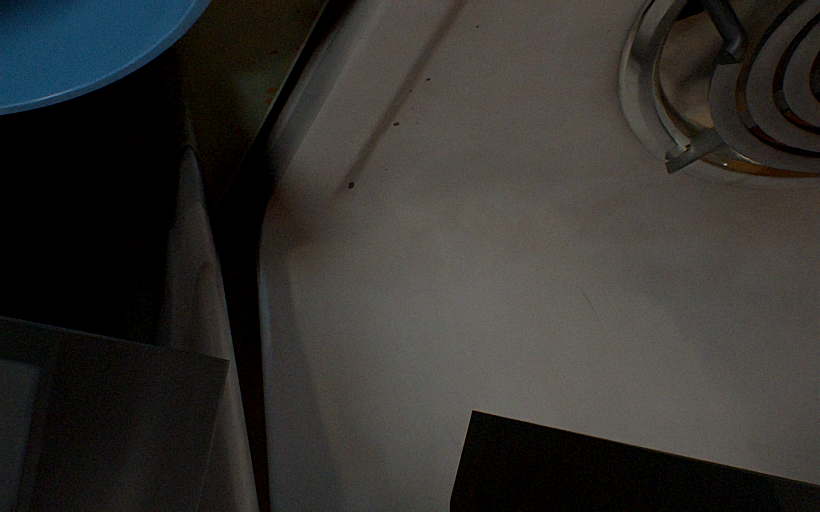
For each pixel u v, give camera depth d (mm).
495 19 530
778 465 652
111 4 442
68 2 447
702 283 659
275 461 572
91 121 483
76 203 467
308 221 592
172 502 150
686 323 652
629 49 552
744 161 630
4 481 97
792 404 662
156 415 134
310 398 583
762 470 648
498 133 584
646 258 649
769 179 638
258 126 567
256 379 585
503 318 621
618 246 644
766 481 103
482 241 621
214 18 515
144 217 474
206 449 161
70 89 437
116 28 439
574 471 137
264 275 588
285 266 591
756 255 669
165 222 477
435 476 594
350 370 591
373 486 584
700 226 655
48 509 108
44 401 100
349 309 597
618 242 644
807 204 666
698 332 653
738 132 585
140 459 132
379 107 547
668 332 648
